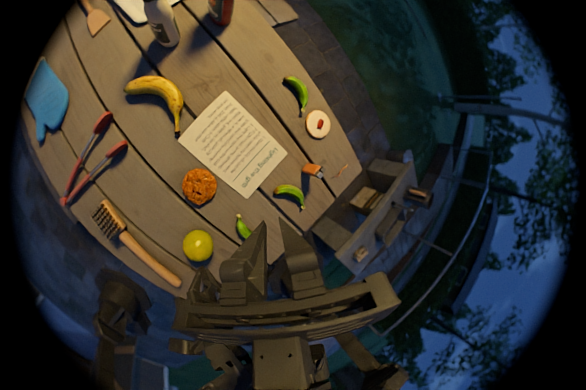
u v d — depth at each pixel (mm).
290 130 381
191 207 334
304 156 413
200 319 80
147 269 287
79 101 122
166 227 300
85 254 546
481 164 3369
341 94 1256
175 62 224
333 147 445
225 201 353
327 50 1095
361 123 1433
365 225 1100
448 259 2721
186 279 344
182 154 288
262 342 61
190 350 126
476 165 3454
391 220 1102
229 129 317
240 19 247
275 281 462
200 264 355
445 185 2484
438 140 2508
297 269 93
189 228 326
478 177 3211
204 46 240
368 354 200
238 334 54
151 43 179
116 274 232
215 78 275
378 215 1117
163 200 287
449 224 3248
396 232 1190
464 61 2211
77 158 156
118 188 228
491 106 1899
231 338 63
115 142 206
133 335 789
